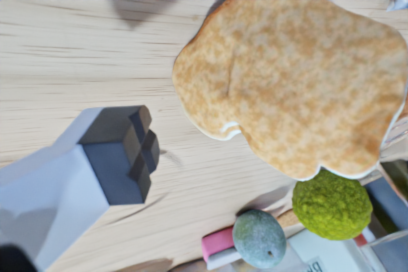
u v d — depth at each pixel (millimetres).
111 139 57
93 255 252
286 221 415
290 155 79
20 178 50
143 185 66
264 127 80
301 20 78
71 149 56
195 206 242
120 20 82
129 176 62
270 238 270
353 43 74
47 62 85
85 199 61
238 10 84
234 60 83
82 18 78
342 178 243
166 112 123
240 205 287
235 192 248
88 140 58
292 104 77
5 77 85
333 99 74
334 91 74
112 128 61
